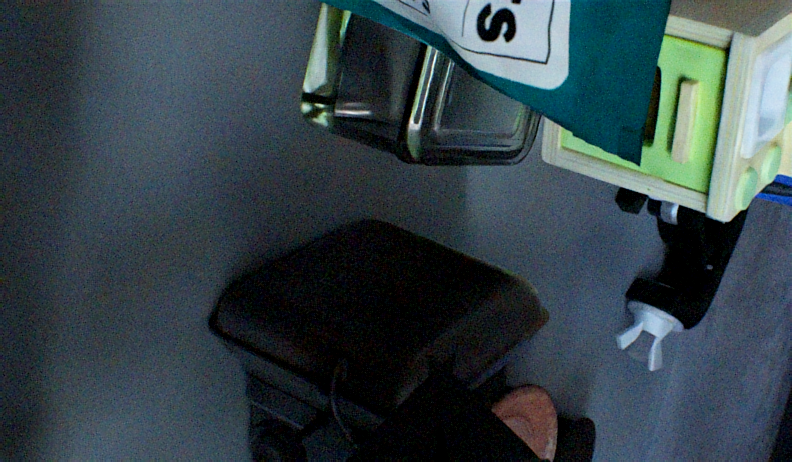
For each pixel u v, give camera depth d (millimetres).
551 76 223
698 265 723
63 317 324
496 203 532
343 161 422
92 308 333
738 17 499
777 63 519
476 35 225
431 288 388
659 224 708
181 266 363
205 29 343
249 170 379
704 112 505
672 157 513
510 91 229
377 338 357
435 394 279
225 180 370
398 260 402
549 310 615
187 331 373
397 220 464
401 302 378
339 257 399
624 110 215
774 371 4522
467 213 511
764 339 4226
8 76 284
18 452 320
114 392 350
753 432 4523
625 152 217
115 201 330
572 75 223
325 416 372
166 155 343
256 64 367
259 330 365
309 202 412
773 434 4865
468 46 227
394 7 243
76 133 310
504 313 384
